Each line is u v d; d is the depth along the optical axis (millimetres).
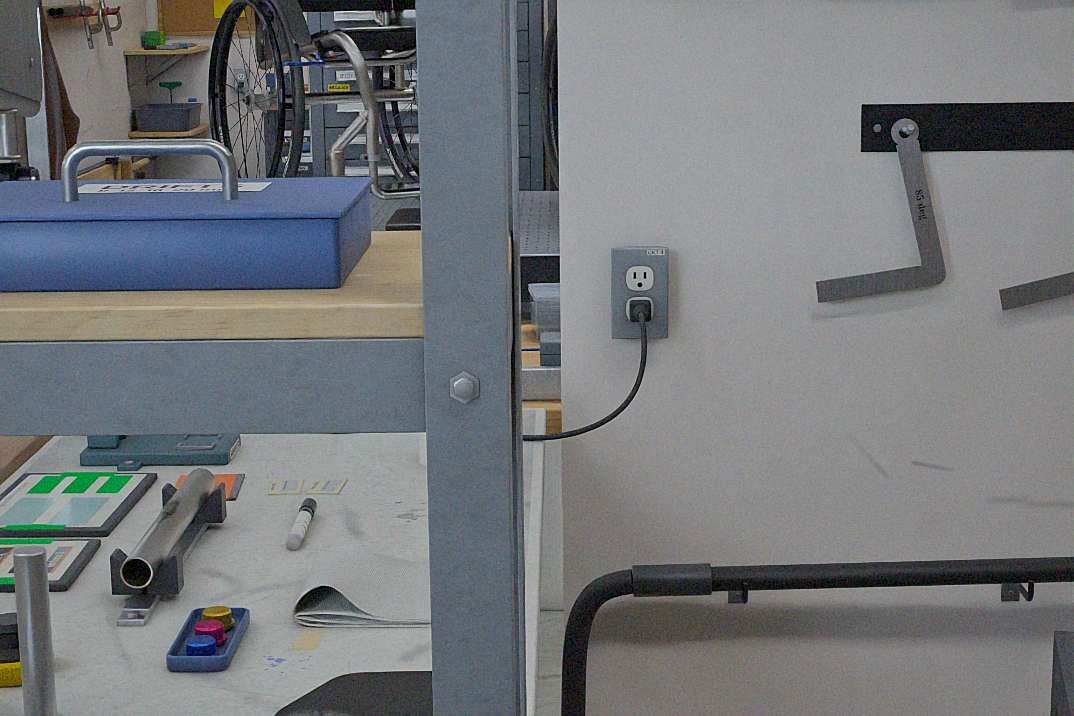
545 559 4304
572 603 2482
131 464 2119
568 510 2456
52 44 7473
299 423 855
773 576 2382
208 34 9164
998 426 2427
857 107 2348
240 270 884
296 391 852
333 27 6069
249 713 1414
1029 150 2357
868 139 2352
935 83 2341
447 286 838
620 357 2415
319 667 1507
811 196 2371
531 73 6089
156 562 1648
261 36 4826
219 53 4981
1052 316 2398
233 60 9204
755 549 2464
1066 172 2362
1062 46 2331
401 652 1538
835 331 2405
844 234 2380
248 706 1428
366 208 1003
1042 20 2325
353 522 1905
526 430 2280
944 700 2503
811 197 2371
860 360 2412
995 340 2405
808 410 2426
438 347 844
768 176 2367
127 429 857
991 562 2375
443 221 833
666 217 2379
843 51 2335
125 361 850
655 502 2453
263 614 1634
